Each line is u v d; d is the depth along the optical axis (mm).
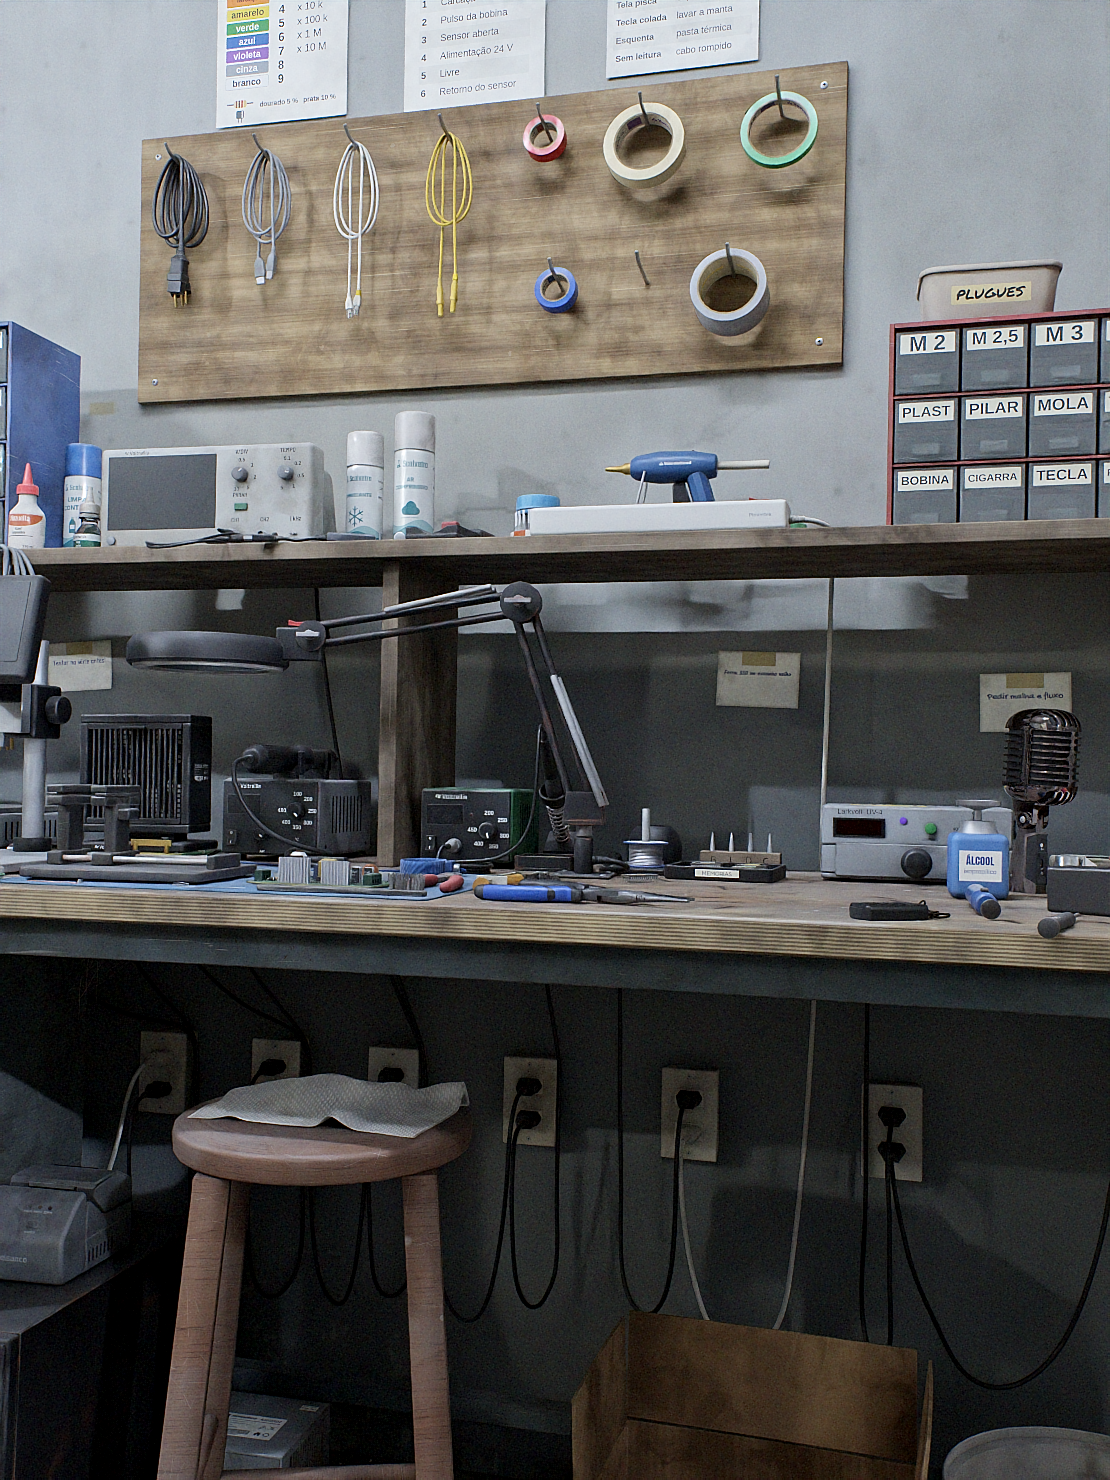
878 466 1829
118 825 1440
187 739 1846
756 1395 1629
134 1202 2075
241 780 1759
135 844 1732
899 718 1812
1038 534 1481
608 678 1914
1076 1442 1529
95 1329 1597
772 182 1861
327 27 2046
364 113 2034
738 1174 1847
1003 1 1807
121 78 2139
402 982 1944
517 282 1949
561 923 1190
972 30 1816
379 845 1685
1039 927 1075
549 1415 1788
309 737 2027
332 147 2028
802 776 1841
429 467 1864
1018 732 1471
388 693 1688
